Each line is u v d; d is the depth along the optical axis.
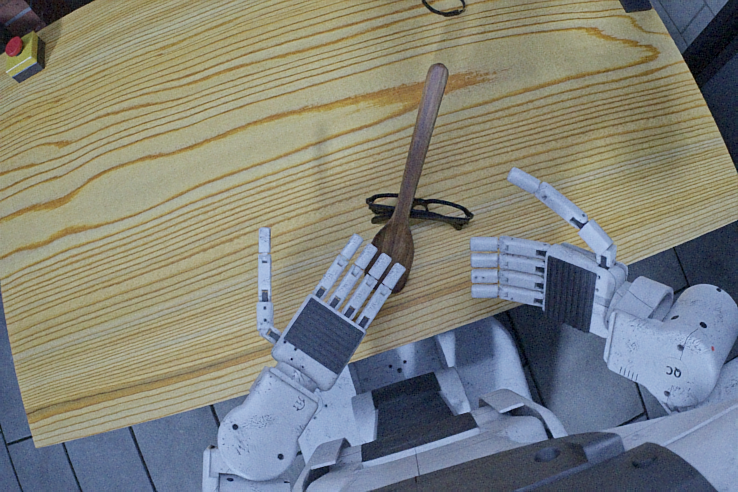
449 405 0.716
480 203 0.757
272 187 0.760
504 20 0.811
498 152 0.770
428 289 0.736
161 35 0.807
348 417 1.119
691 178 0.768
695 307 0.428
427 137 0.665
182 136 0.774
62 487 1.421
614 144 0.775
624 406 1.489
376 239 0.711
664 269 1.560
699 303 0.431
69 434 0.693
